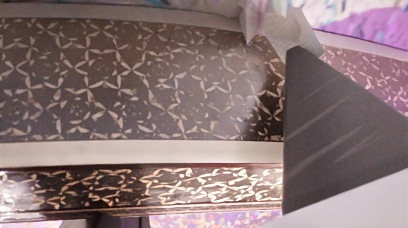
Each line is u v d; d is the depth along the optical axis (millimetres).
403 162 74
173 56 111
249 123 114
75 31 102
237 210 139
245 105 115
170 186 113
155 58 109
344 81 96
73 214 115
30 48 96
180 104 107
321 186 80
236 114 113
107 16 107
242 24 122
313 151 87
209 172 110
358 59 140
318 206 68
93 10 106
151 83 106
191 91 110
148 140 101
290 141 93
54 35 99
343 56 138
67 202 108
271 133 116
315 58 109
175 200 122
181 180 111
